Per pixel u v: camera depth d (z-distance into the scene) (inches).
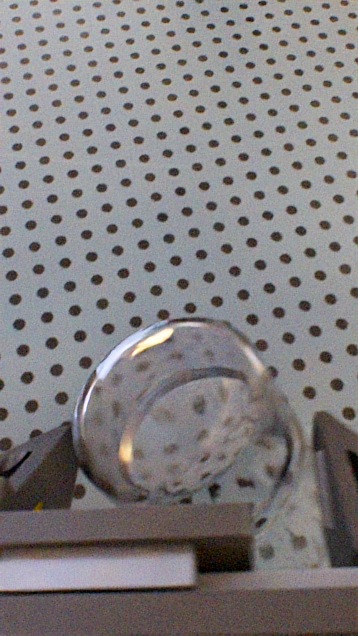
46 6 16.17
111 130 14.01
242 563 3.70
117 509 3.69
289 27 15.81
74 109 14.33
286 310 11.78
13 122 14.12
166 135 13.95
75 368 11.17
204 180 13.31
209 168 13.48
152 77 14.86
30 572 3.45
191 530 3.48
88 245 12.48
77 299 11.87
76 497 10.07
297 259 12.34
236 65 15.09
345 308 11.81
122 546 3.54
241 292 11.97
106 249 12.43
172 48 15.38
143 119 14.18
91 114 14.25
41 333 11.51
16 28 15.73
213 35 15.63
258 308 11.80
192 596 3.10
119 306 11.80
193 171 13.44
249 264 12.28
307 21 15.93
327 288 12.02
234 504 3.61
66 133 13.96
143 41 15.50
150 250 12.43
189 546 3.48
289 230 12.69
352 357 11.31
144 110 14.32
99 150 13.71
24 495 4.41
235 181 13.31
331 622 2.89
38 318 11.66
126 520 3.61
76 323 11.62
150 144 13.81
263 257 12.36
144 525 3.56
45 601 3.18
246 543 3.49
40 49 15.34
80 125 14.08
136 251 12.41
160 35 15.62
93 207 12.94
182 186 13.23
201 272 12.18
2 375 11.10
